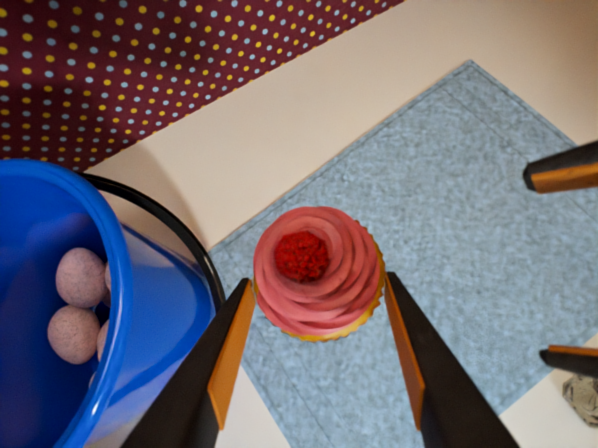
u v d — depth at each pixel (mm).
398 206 501
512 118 521
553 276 445
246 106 597
